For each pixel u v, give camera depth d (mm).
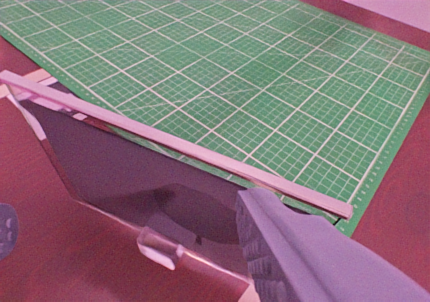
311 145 309
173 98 339
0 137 284
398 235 251
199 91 352
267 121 327
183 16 474
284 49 433
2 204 89
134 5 485
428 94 389
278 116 335
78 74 353
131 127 127
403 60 442
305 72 398
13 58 367
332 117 342
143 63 380
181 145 123
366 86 389
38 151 277
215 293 209
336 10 548
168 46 411
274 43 442
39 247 219
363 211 261
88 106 133
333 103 359
